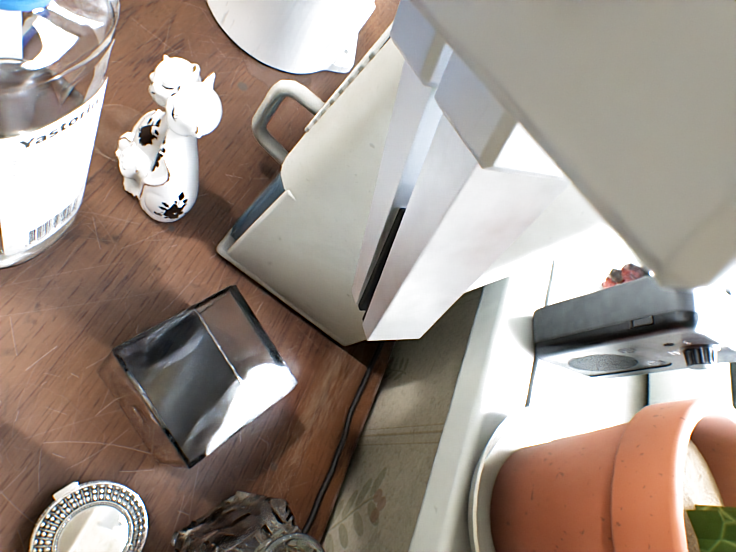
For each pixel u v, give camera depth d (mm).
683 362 290
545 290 348
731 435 225
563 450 235
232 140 419
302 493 364
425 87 86
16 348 289
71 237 324
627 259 435
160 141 321
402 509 335
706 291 255
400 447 380
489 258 95
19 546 264
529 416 280
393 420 411
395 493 352
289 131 458
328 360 410
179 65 280
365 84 217
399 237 97
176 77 278
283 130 454
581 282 379
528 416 279
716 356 274
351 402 411
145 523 286
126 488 287
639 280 264
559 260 370
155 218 355
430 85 83
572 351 291
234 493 336
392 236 105
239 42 447
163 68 278
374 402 454
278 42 446
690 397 350
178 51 413
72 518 262
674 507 167
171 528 308
